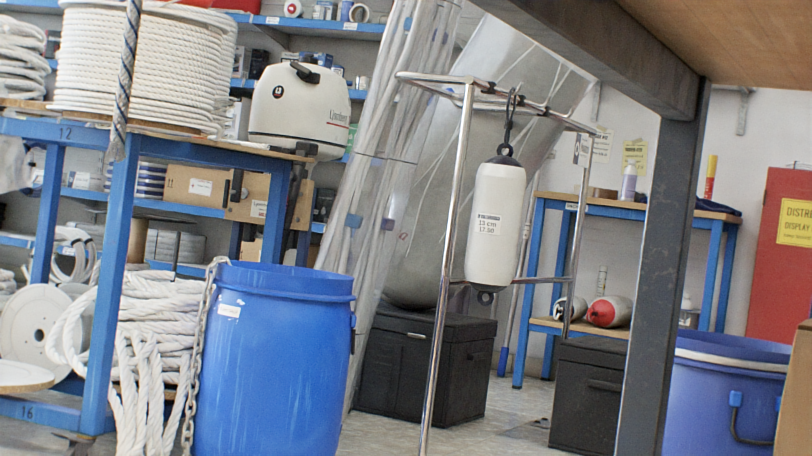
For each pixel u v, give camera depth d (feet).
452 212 9.944
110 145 1.578
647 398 3.998
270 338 8.922
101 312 8.928
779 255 15.395
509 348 18.002
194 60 8.660
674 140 3.994
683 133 3.984
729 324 16.810
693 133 3.971
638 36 3.116
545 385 17.060
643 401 4.003
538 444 12.499
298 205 11.848
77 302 10.094
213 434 9.040
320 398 9.098
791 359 2.692
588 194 17.108
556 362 17.696
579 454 12.259
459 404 12.932
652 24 3.128
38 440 9.822
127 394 9.112
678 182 3.984
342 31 18.209
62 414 9.026
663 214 3.999
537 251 16.271
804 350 2.680
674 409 7.952
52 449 9.573
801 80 3.795
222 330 9.058
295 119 11.894
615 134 17.508
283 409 8.951
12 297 10.434
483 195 10.137
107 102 8.426
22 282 21.421
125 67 1.571
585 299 17.590
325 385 9.120
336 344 9.170
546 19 2.397
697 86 3.941
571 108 11.782
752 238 16.734
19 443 9.636
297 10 18.213
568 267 17.703
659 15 2.990
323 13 18.200
